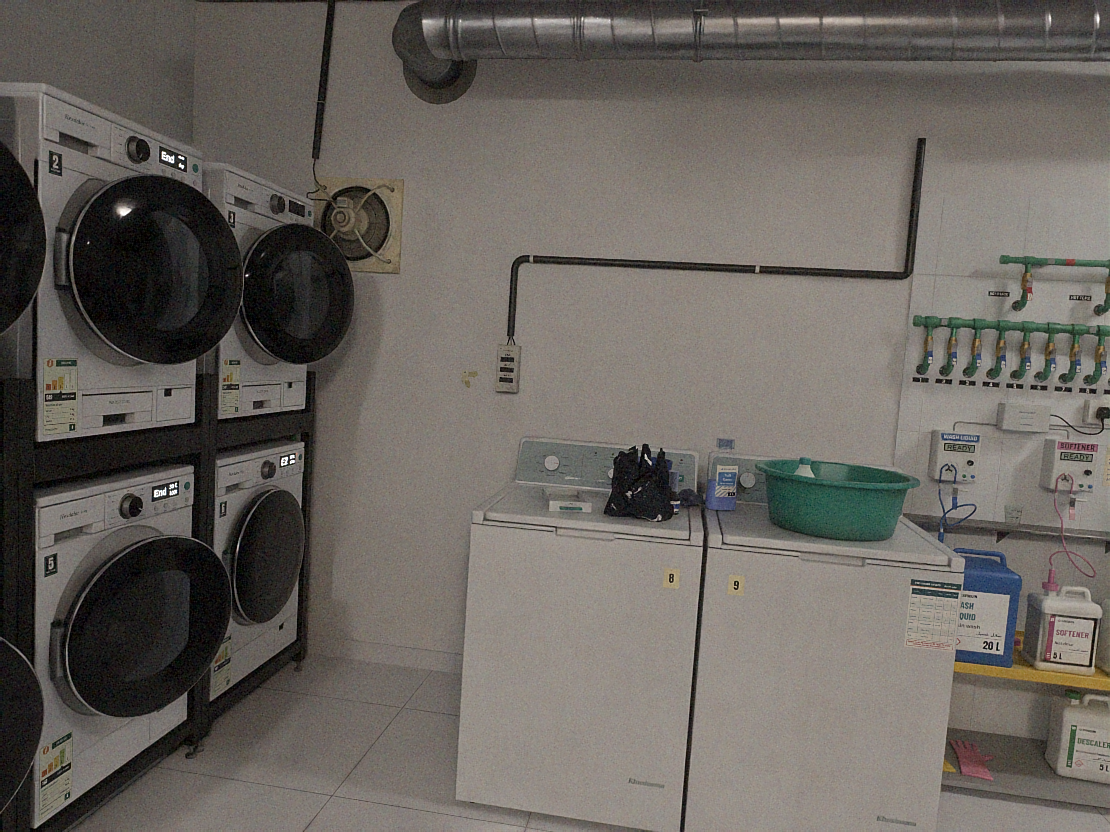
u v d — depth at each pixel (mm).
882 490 2162
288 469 3024
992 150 2860
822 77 2938
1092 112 2798
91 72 2786
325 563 3412
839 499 2168
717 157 3021
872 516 2179
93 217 1858
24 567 1806
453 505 3297
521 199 3157
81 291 1853
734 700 2202
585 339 3155
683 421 3114
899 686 2125
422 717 2923
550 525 2253
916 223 2893
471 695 2330
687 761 2348
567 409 3187
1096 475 2874
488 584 2297
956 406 2936
